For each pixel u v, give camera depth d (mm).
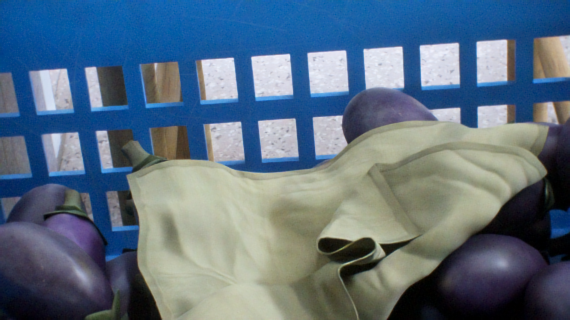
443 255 705
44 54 837
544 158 796
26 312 701
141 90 849
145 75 872
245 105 854
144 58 839
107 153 1342
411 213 736
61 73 1458
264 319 686
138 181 771
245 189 788
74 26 828
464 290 705
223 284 707
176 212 747
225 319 676
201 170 778
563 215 894
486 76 1396
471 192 715
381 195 749
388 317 747
